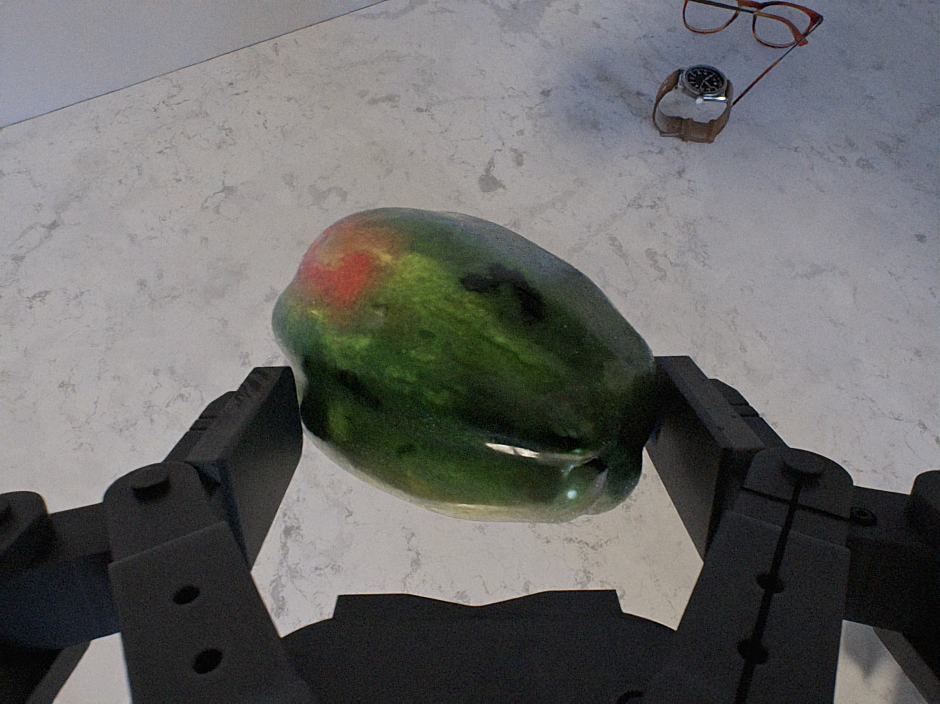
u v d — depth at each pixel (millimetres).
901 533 78
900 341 473
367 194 526
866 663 367
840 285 496
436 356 104
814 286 494
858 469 423
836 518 74
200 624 56
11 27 493
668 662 50
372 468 118
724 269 500
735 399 112
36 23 500
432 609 65
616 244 508
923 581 77
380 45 617
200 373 442
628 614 64
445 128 566
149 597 59
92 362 444
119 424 422
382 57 609
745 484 80
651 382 109
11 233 495
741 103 593
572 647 59
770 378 454
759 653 52
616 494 111
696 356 461
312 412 126
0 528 77
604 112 582
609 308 113
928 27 657
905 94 606
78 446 414
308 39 618
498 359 101
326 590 376
